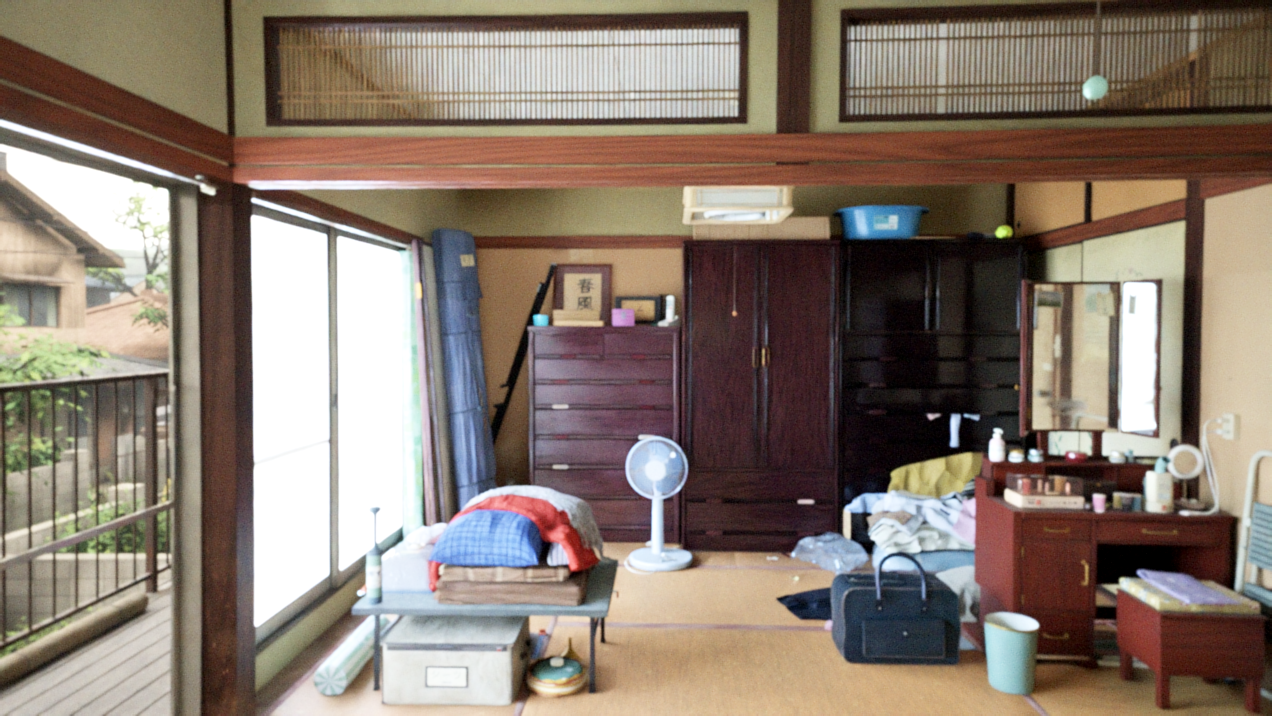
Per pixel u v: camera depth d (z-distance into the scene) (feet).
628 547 15.730
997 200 16.931
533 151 8.238
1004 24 8.199
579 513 10.444
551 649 10.787
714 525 15.434
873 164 8.131
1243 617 9.159
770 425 15.336
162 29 7.361
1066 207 14.560
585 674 9.619
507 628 9.615
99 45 6.571
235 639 8.522
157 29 7.291
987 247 15.076
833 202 17.072
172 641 8.424
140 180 7.866
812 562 14.776
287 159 8.347
